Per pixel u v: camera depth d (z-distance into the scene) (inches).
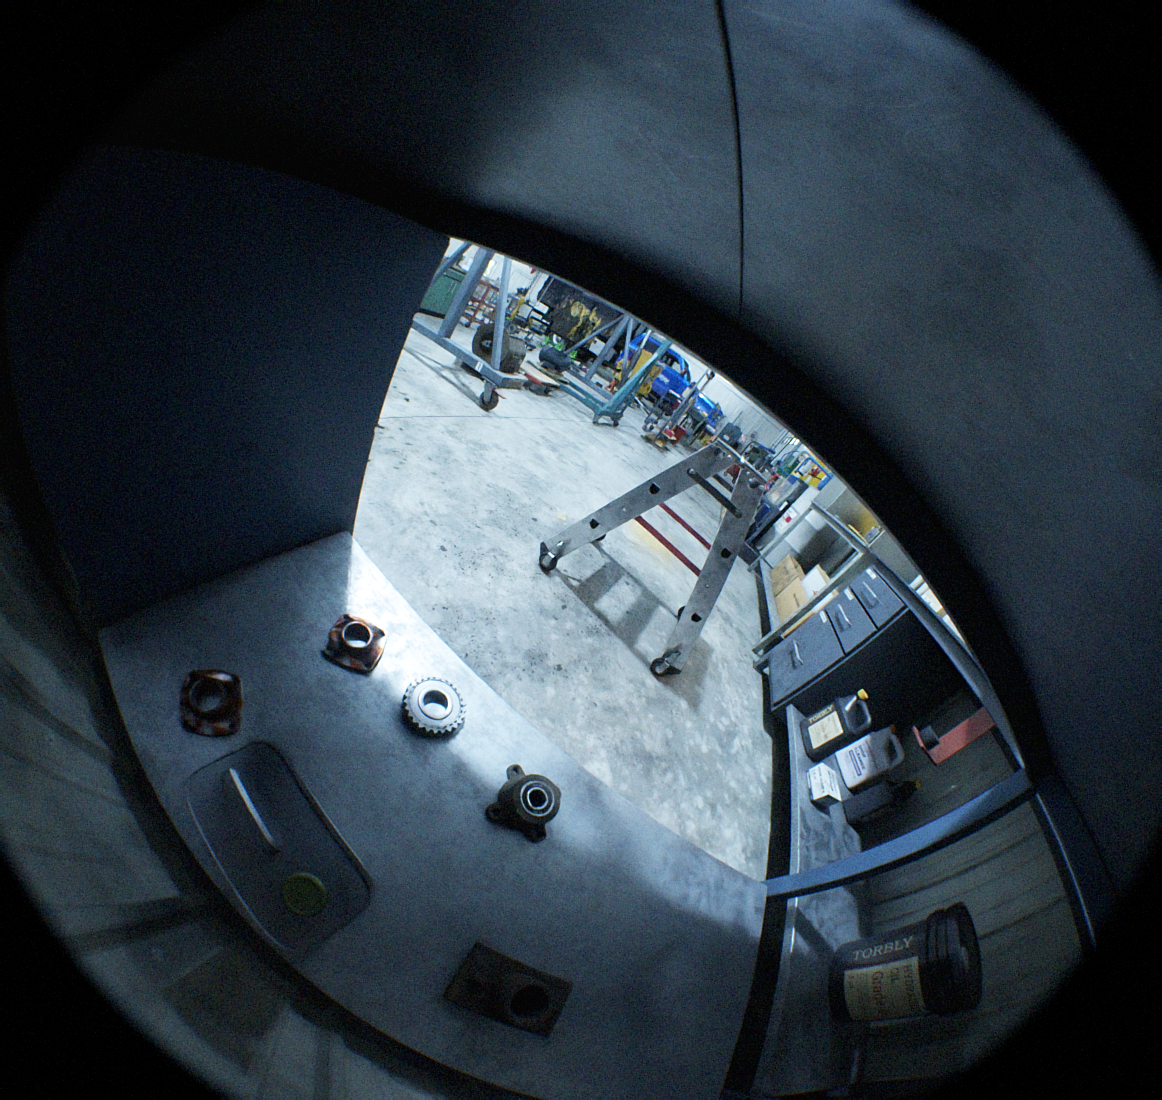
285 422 15.34
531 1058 5.75
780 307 6.68
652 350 429.39
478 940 11.01
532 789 18.40
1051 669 4.74
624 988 10.90
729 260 6.10
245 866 4.50
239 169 3.75
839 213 2.42
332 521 24.74
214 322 7.94
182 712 9.95
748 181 2.98
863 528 81.54
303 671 17.00
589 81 1.99
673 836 21.94
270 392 13.18
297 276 9.86
